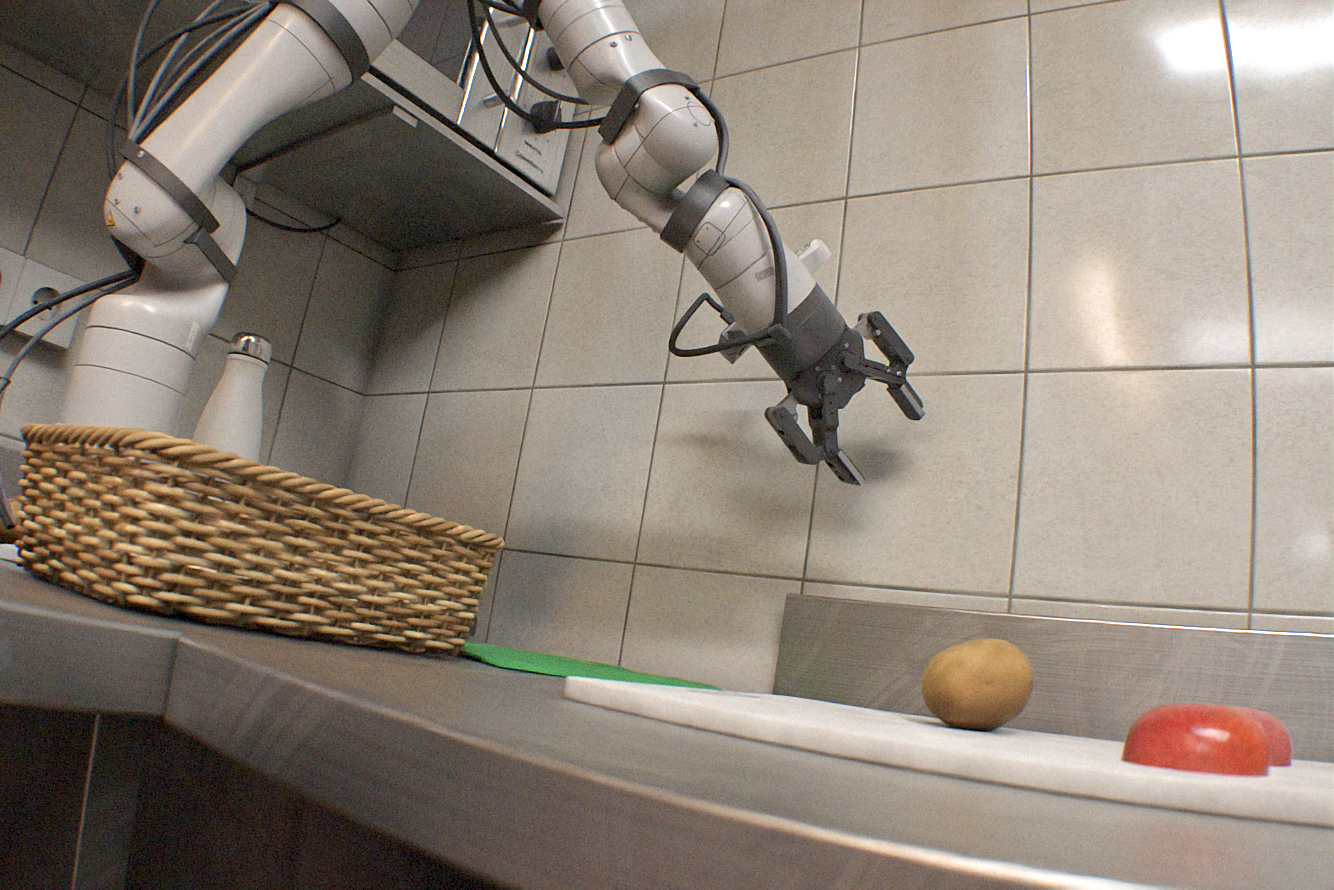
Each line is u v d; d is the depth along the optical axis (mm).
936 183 905
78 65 925
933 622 771
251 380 849
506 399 1170
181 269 680
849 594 840
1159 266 753
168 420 643
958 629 757
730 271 728
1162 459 711
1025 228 837
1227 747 311
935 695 480
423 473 1224
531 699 415
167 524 419
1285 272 686
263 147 1092
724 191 731
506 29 1104
